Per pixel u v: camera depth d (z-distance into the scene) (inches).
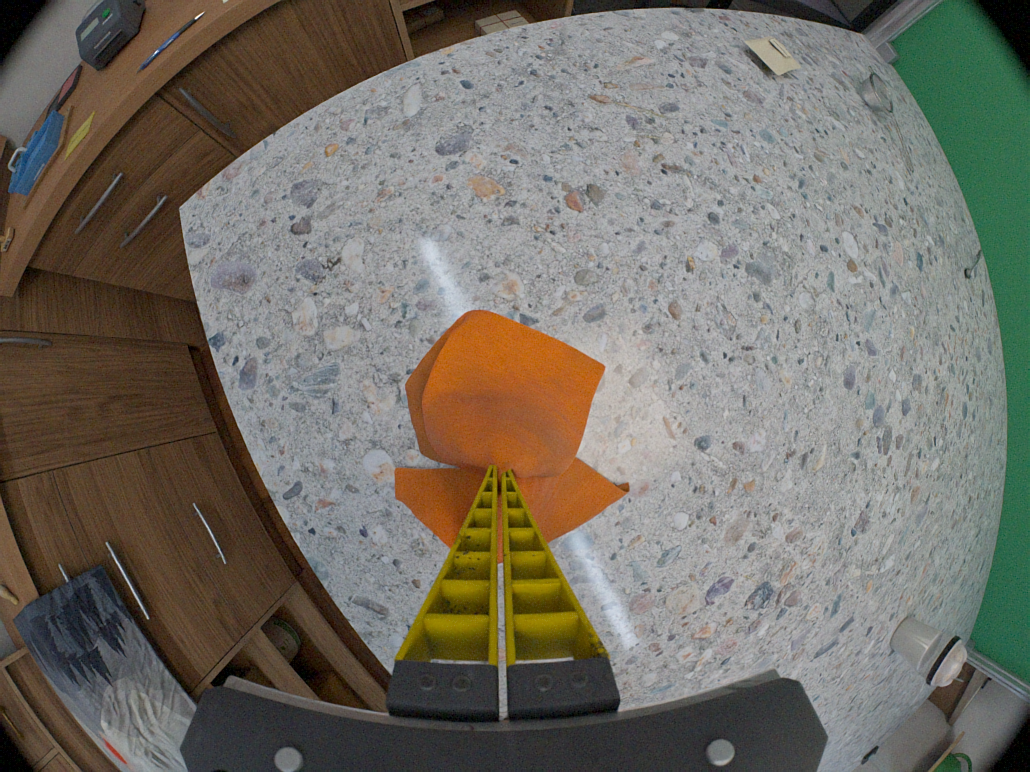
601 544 11.82
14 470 9.36
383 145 10.85
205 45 9.83
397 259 11.12
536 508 9.52
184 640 18.96
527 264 11.25
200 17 8.49
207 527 27.85
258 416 11.26
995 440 12.80
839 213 11.41
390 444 11.44
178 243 24.92
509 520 5.59
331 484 11.46
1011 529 11.74
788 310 11.57
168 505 25.06
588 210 11.19
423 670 2.62
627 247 11.29
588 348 11.44
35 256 11.02
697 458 11.75
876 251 11.56
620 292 11.37
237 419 11.23
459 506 11.51
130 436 23.27
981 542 13.44
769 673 2.37
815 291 11.56
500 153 11.00
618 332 11.44
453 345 10.39
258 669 28.10
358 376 11.29
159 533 22.50
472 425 8.46
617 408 11.57
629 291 11.38
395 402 11.37
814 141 11.18
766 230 11.37
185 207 10.63
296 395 11.26
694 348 11.54
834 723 13.54
